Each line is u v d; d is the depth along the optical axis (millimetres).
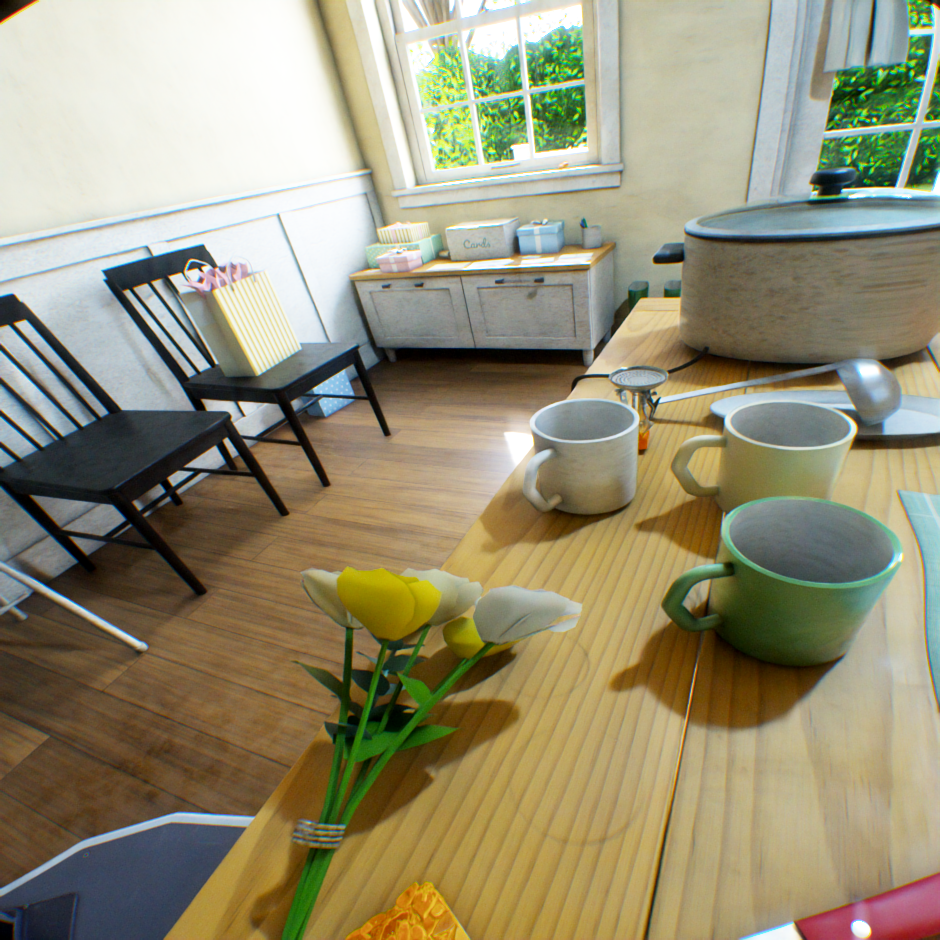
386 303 2567
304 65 2140
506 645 326
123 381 1719
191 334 1905
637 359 736
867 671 304
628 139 2111
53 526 1482
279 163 2117
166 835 707
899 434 476
